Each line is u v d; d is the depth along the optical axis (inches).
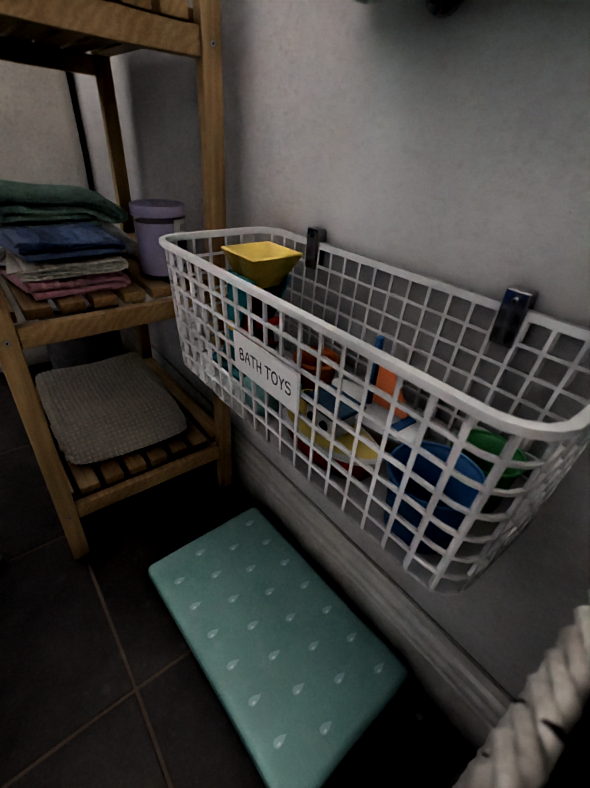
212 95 20.36
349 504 14.14
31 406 21.91
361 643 24.06
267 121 20.50
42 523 31.34
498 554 12.07
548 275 12.52
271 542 29.71
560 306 12.51
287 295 23.50
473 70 12.54
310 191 19.55
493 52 12.01
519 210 12.62
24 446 38.65
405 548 11.56
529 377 13.34
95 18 16.58
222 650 23.27
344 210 18.22
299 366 12.74
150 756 20.23
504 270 13.51
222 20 20.99
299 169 19.70
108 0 16.65
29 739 20.60
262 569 27.81
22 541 29.91
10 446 38.46
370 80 15.34
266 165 21.56
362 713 21.14
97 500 27.72
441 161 14.10
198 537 31.16
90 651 23.98
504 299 13.24
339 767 20.30
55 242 21.82
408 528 11.14
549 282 12.55
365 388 10.57
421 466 13.75
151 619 25.72
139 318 23.57
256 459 32.65
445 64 13.12
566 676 5.66
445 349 16.21
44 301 21.45
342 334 10.45
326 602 26.08
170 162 30.16
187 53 19.01
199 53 19.30
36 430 22.70
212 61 19.68
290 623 24.81
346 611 25.65
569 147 11.23
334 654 23.46
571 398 13.03
